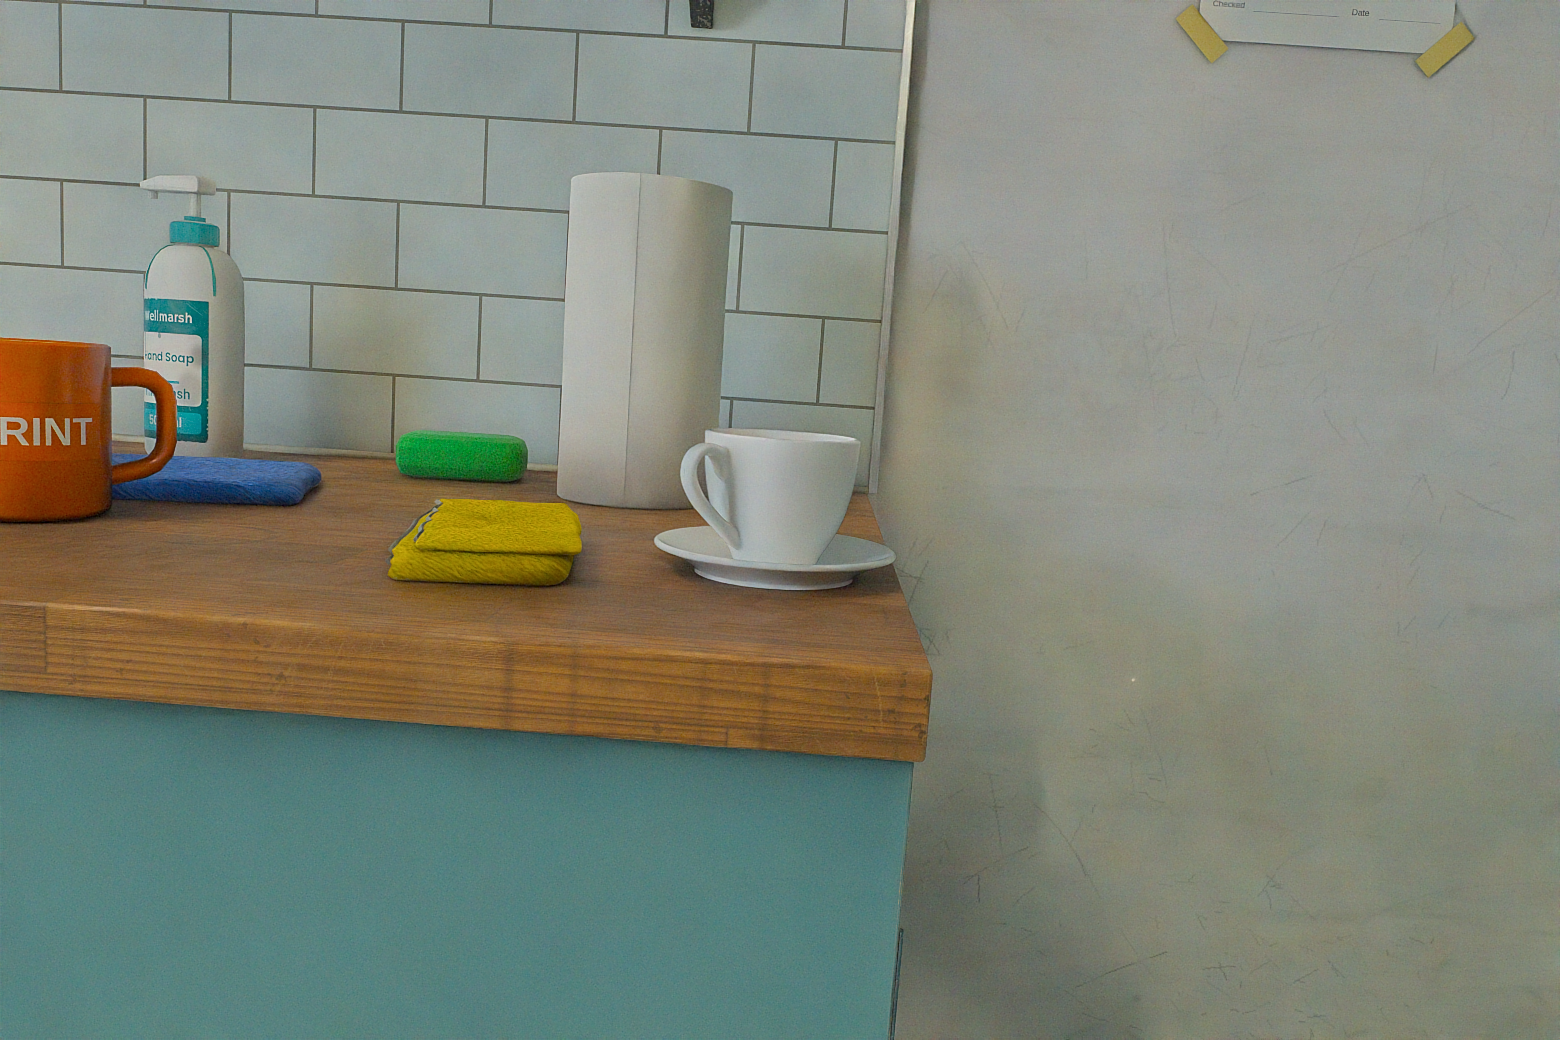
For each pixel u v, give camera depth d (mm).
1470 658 1049
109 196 1029
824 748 438
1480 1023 1094
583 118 1005
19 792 473
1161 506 1041
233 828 472
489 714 441
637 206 797
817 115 998
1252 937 1090
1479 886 1076
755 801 462
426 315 1033
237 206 1026
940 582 1057
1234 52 988
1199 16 982
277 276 1033
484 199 1017
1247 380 1023
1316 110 992
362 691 441
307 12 1002
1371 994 1094
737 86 997
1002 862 1089
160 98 1016
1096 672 1062
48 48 1014
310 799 469
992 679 1067
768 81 996
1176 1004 1102
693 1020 475
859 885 465
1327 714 1060
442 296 1030
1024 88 998
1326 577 1044
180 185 916
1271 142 996
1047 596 1055
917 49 997
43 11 1010
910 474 1045
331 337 1038
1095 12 988
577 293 825
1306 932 1088
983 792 1081
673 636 457
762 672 435
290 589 493
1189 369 1024
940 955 1104
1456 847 1072
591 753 462
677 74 998
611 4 992
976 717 1072
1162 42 989
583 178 813
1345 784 1068
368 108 1011
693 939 471
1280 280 1011
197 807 471
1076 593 1054
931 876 1094
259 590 487
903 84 990
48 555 528
